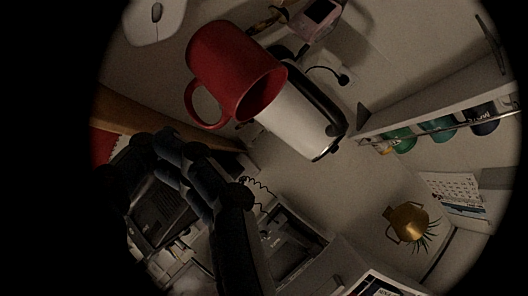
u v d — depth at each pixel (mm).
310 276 479
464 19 161
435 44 250
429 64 297
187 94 163
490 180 268
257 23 187
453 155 414
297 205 610
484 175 301
